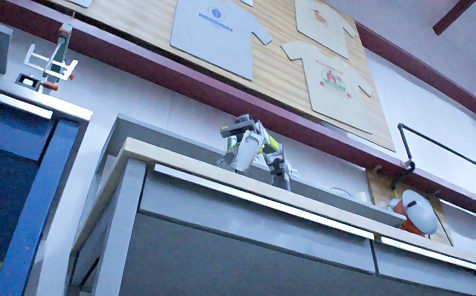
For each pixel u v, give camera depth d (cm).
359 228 117.1
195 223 91.3
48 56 183.5
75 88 181.0
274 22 275.6
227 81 243.9
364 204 197.3
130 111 189.9
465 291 130.1
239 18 251.5
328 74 269.6
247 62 226.6
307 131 236.1
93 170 161.6
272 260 105.2
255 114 225.4
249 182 103.5
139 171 90.1
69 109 85.7
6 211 93.6
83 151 164.3
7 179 82.6
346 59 301.7
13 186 84.7
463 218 298.4
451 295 129.0
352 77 286.5
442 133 371.2
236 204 100.8
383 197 252.5
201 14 231.0
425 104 390.6
